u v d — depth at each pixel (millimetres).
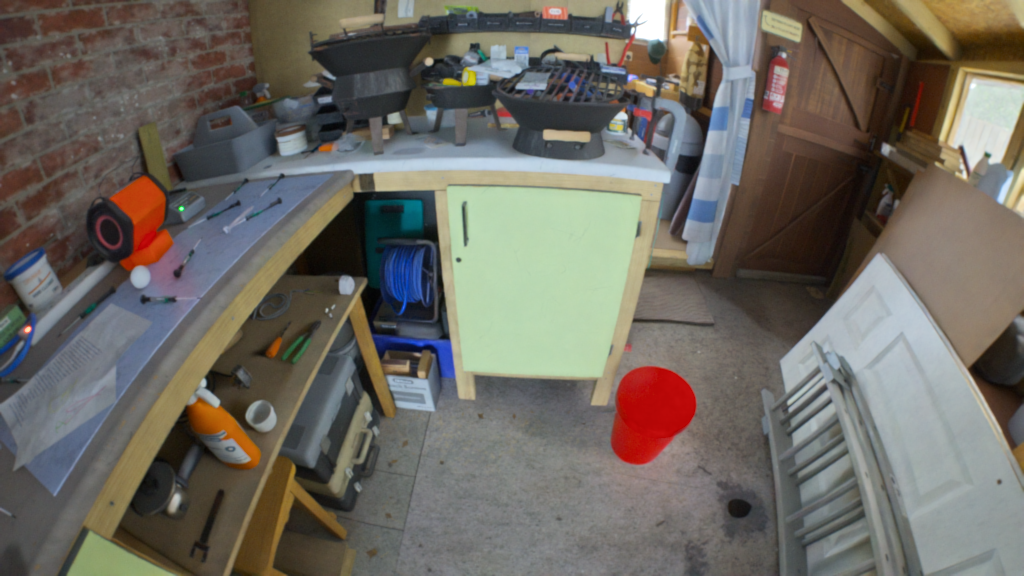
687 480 1161
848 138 1542
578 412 1436
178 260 554
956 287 661
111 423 261
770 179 1807
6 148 305
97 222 420
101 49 491
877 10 997
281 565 833
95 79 510
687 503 1087
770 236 2058
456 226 1004
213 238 619
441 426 1378
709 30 1359
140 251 521
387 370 1350
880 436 771
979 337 528
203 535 442
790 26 1222
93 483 206
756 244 2106
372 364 1208
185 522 452
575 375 1329
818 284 2156
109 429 254
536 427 1383
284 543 896
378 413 1410
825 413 1105
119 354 345
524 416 1424
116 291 470
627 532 1027
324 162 923
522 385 1550
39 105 363
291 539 913
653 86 2443
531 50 1211
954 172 806
